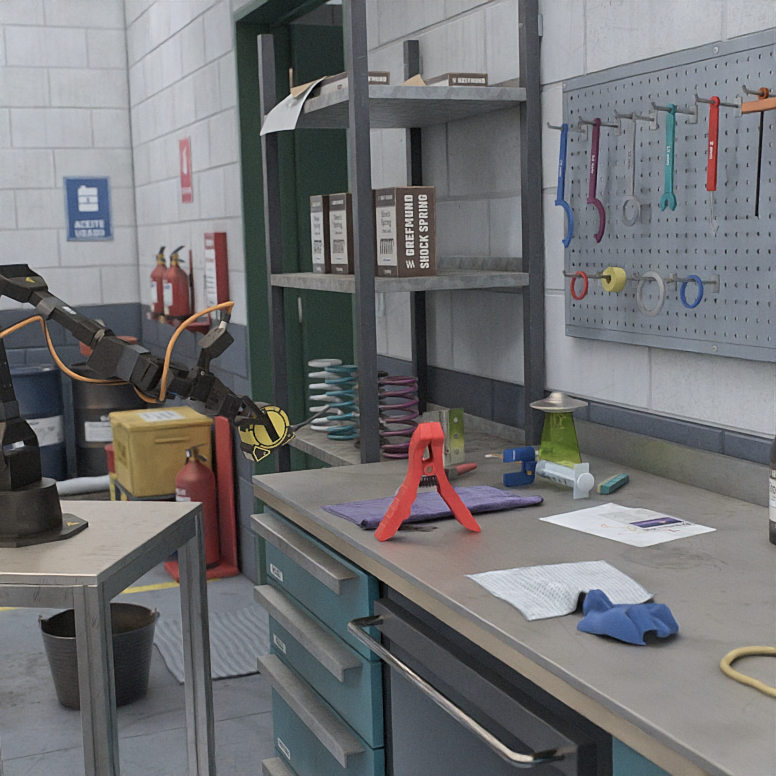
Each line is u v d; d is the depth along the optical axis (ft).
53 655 11.252
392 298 10.358
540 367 7.953
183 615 7.298
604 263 7.136
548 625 4.281
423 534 5.623
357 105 7.280
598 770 6.139
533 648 4.051
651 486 6.510
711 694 3.609
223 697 11.514
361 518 5.925
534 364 7.933
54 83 19.885
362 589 5.678
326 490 6.656
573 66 7.419
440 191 9.309
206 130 15.775
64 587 5.830
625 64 6.908
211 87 15.381
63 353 20.385
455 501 5.586
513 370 8.428
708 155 5.915
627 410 7.165
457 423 7.300
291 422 14.894
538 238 7.848
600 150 7.087
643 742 3.463
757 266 5.884
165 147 18.107
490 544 5.408
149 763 10.110
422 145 9.560
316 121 8.697
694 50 6.205
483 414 8.913
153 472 15.940
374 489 6.645
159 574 15.817
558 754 3.963
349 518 5.946
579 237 7.375
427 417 7.182
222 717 11.034
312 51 14.421
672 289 6.525
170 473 16.030
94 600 5.804
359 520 5.883
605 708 3.642
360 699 5.819
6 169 19.736
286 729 7.047
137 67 19.554
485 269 8.591
